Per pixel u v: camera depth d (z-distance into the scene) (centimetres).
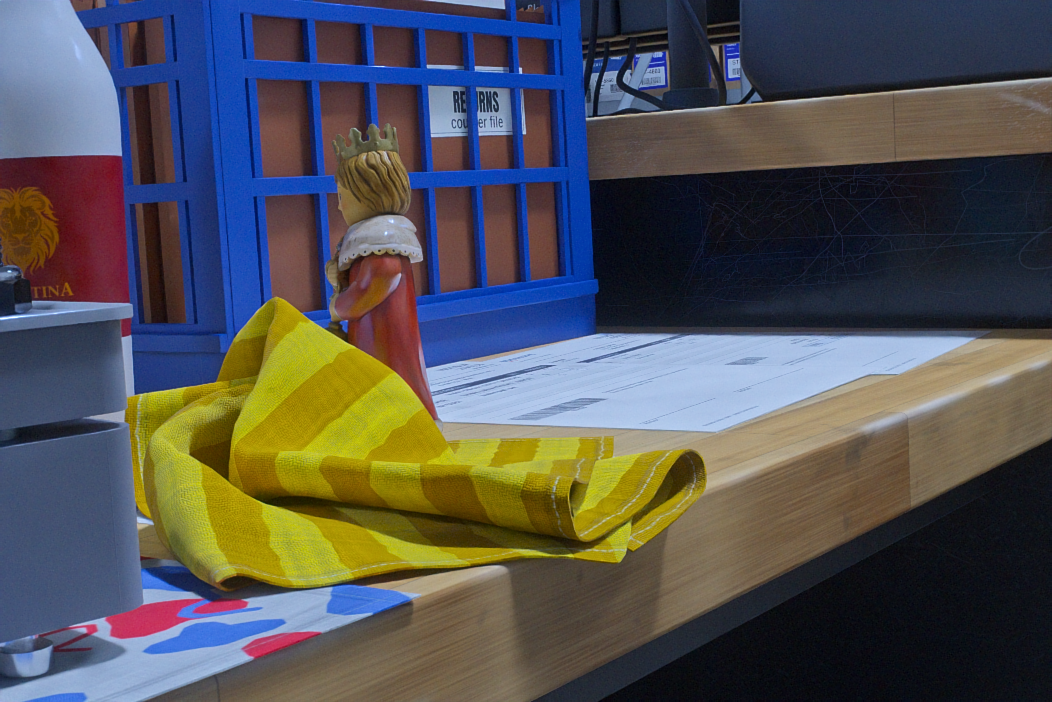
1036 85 95.7
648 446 64.3
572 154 111.5
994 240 103.4
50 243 73.4
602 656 49.7
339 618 40.1
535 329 107.9
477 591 44.4
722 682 105.5
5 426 35.3
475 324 102.2
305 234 89.9
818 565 73.8
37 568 36.0
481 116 103.7
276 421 52.3
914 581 96.5
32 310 37.3
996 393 78.5
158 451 49.0
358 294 68.0
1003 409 79.4
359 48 93.5
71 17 75.4
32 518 35.8
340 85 92.2
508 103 106.2
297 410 53.1
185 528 45.3
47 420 36.0
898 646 97.7
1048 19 103.2
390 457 54.6
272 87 87.5
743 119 107.5
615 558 47.7
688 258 117.0
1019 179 101.9
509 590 45.6
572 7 111.3
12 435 36.6
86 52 75.0
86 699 34.6
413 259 70.5
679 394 78.7
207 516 45.7
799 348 96.8
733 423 68.6
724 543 56.0
